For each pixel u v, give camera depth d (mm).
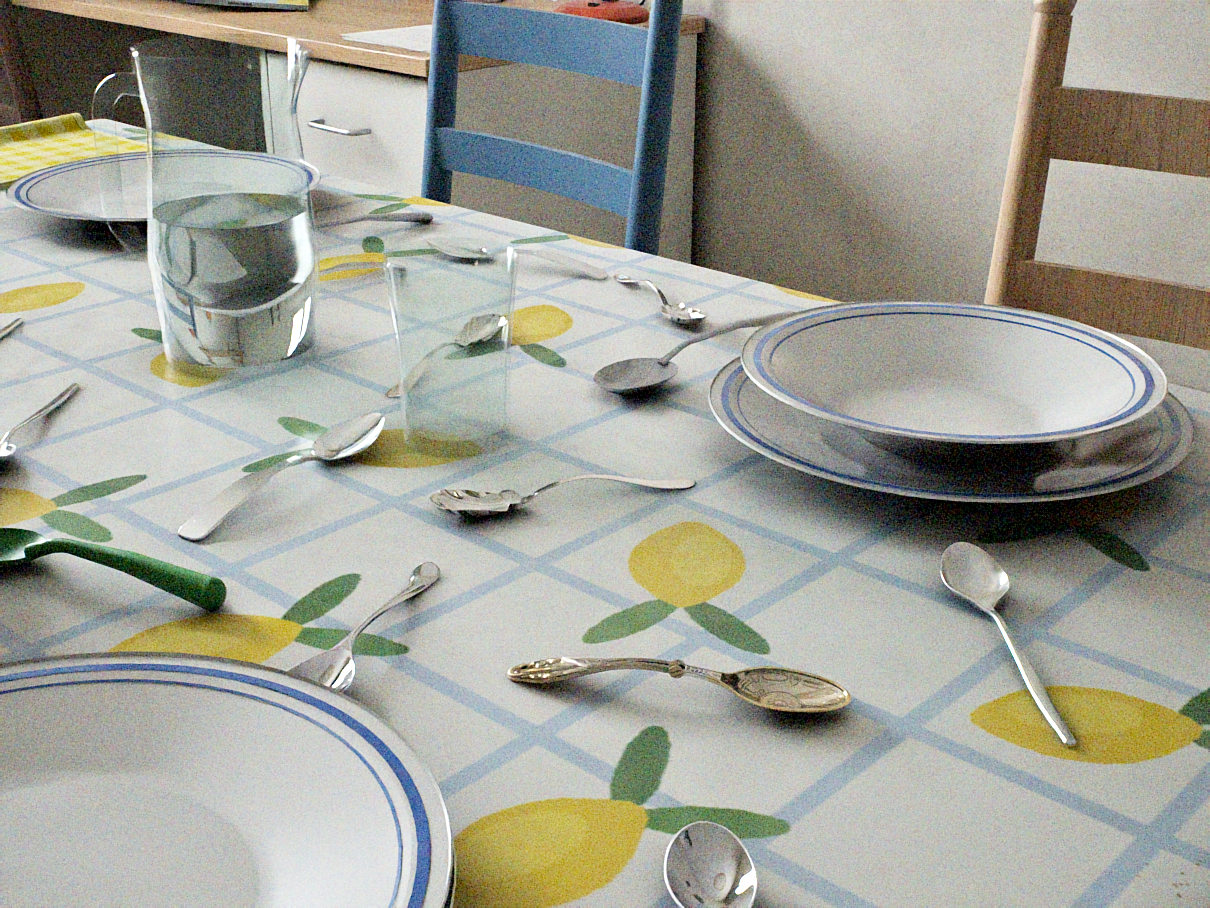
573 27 1565
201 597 668
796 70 2494
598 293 1107
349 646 629
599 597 689
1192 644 653
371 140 2307
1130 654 645
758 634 659
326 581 702
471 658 640
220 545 735
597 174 1559
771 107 2548
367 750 528
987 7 2239
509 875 511
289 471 815
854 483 746
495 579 704
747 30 2536
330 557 724
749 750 579
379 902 459
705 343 1008
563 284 1127
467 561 720
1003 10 2224
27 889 483
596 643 651
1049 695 615
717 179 2668
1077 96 1187
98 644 649
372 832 492
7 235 1246
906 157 2402
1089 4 2135
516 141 1650
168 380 940
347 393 921
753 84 2559
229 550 730
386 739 533
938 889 506
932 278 2432
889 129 2408
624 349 996
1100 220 2215
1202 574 711
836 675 628
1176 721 598
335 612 675
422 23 2473
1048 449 829
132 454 835
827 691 609
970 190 2343
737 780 561
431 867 470
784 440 814
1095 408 816
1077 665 636
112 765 541
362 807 504
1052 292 1228
